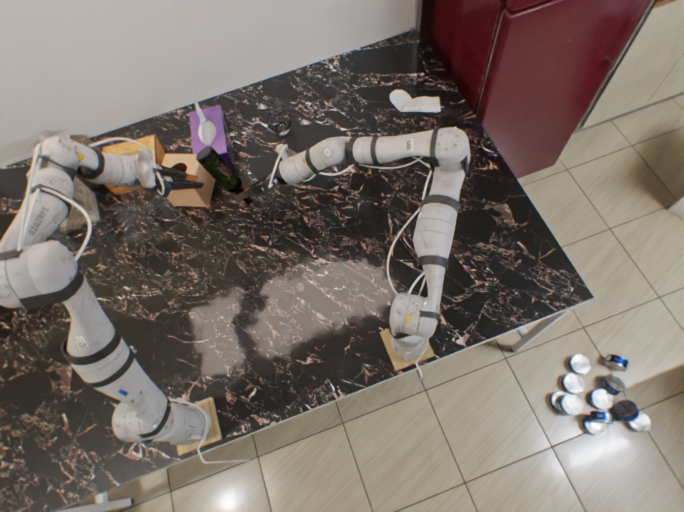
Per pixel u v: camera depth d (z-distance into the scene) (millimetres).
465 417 1890
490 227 1399
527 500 1745
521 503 1742
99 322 748
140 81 1571
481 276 1334
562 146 2164
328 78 1724
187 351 1313
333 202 1486
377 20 1698
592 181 2313
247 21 1518
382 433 1892
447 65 1853
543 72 1607
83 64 1447
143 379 869
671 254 2113
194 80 1644
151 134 1680
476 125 1570
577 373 1903
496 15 1388
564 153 2399
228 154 1507
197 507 1833
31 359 1344
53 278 650
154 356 1315
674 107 2464
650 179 2290
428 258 975
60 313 1400
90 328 729
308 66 1760
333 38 1699
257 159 1589
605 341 1972
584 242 2176
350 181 1516
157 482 1885
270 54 1662
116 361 790
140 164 979
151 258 1455
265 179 1242
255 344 1305
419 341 1065
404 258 1379
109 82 1533
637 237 2163
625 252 2137
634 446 1792
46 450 1229
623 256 2129
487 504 1750
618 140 2405
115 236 1503
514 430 1853
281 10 1527
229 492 1846
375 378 1235
